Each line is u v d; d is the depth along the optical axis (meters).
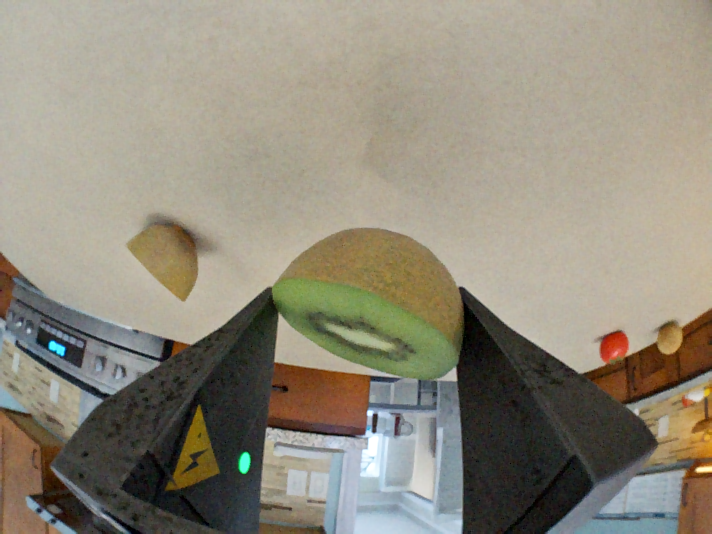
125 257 0.246
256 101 0.108
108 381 0.571
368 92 0.102
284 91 0.103
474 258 0.195
